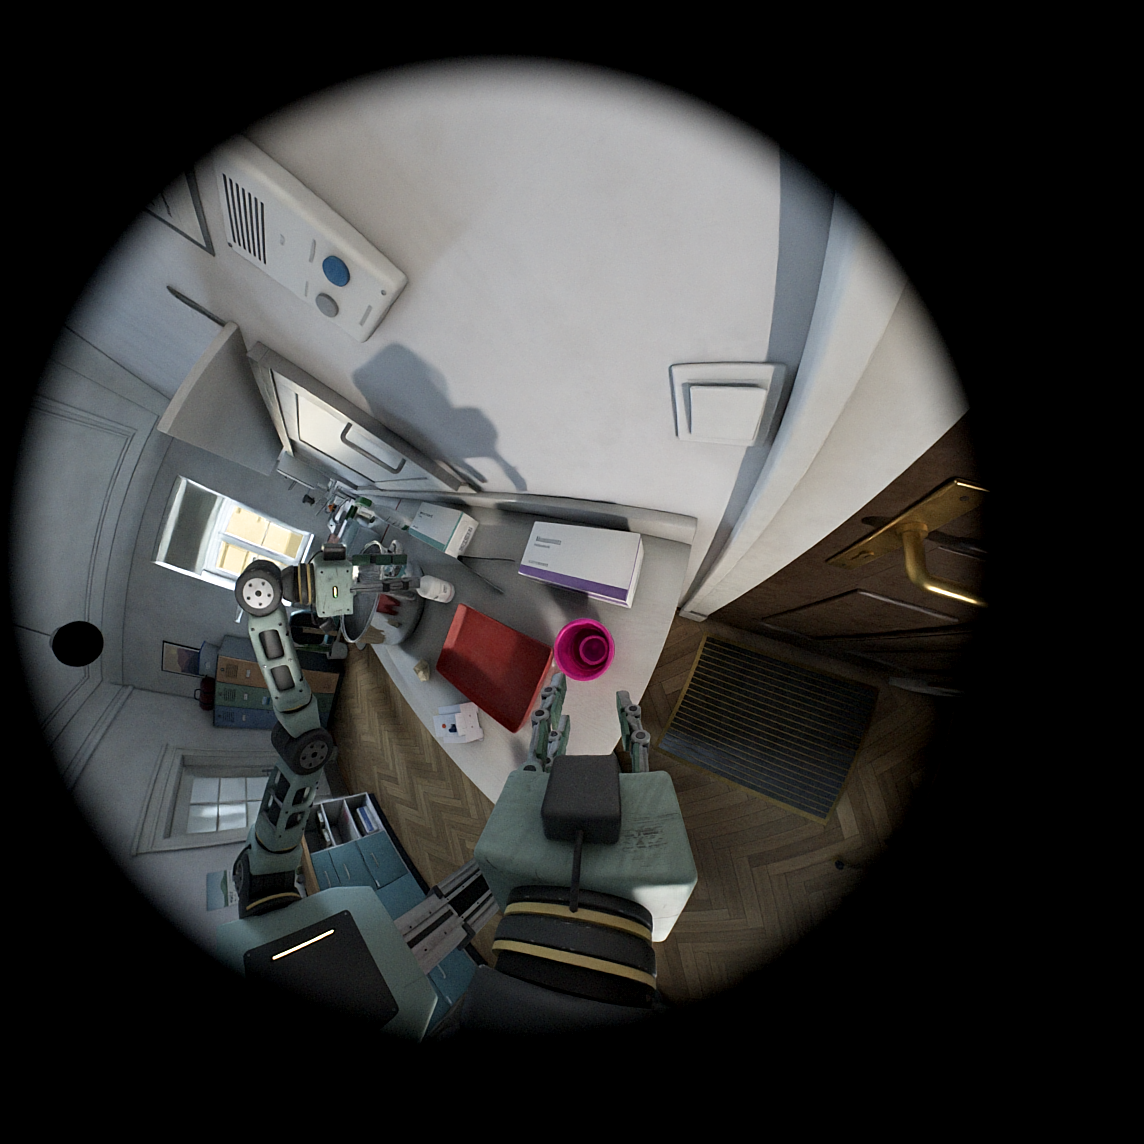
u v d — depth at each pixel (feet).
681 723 2.416
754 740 1.657
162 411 2.879
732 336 0.239
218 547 6.203
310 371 0.893
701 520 0.892
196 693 4.973
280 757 0.804
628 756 2.662
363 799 5.300
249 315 0.476
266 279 0.328
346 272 0.297
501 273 0.330
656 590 1.078
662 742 2.460
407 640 2.212
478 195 0.171
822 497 0.323
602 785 0.214
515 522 1.858
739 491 0.596
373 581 1.130
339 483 5.922
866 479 0.190
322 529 9.009
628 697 0.603
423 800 4.415
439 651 1.886
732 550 0.808
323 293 0.359
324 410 1.184
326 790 6.002
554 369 0.570
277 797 0.653
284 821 0.576
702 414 0.422
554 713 0.520
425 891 2.867
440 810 4.027
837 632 0.856
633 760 0.367
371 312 0.430
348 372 0.859
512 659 1.454
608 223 0.171
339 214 0.187
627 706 0.556
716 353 0.291
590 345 0.445
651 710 2.778
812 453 0.255
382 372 0.817
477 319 0.477
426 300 0.440
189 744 3.326
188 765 2.905
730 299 0.185
